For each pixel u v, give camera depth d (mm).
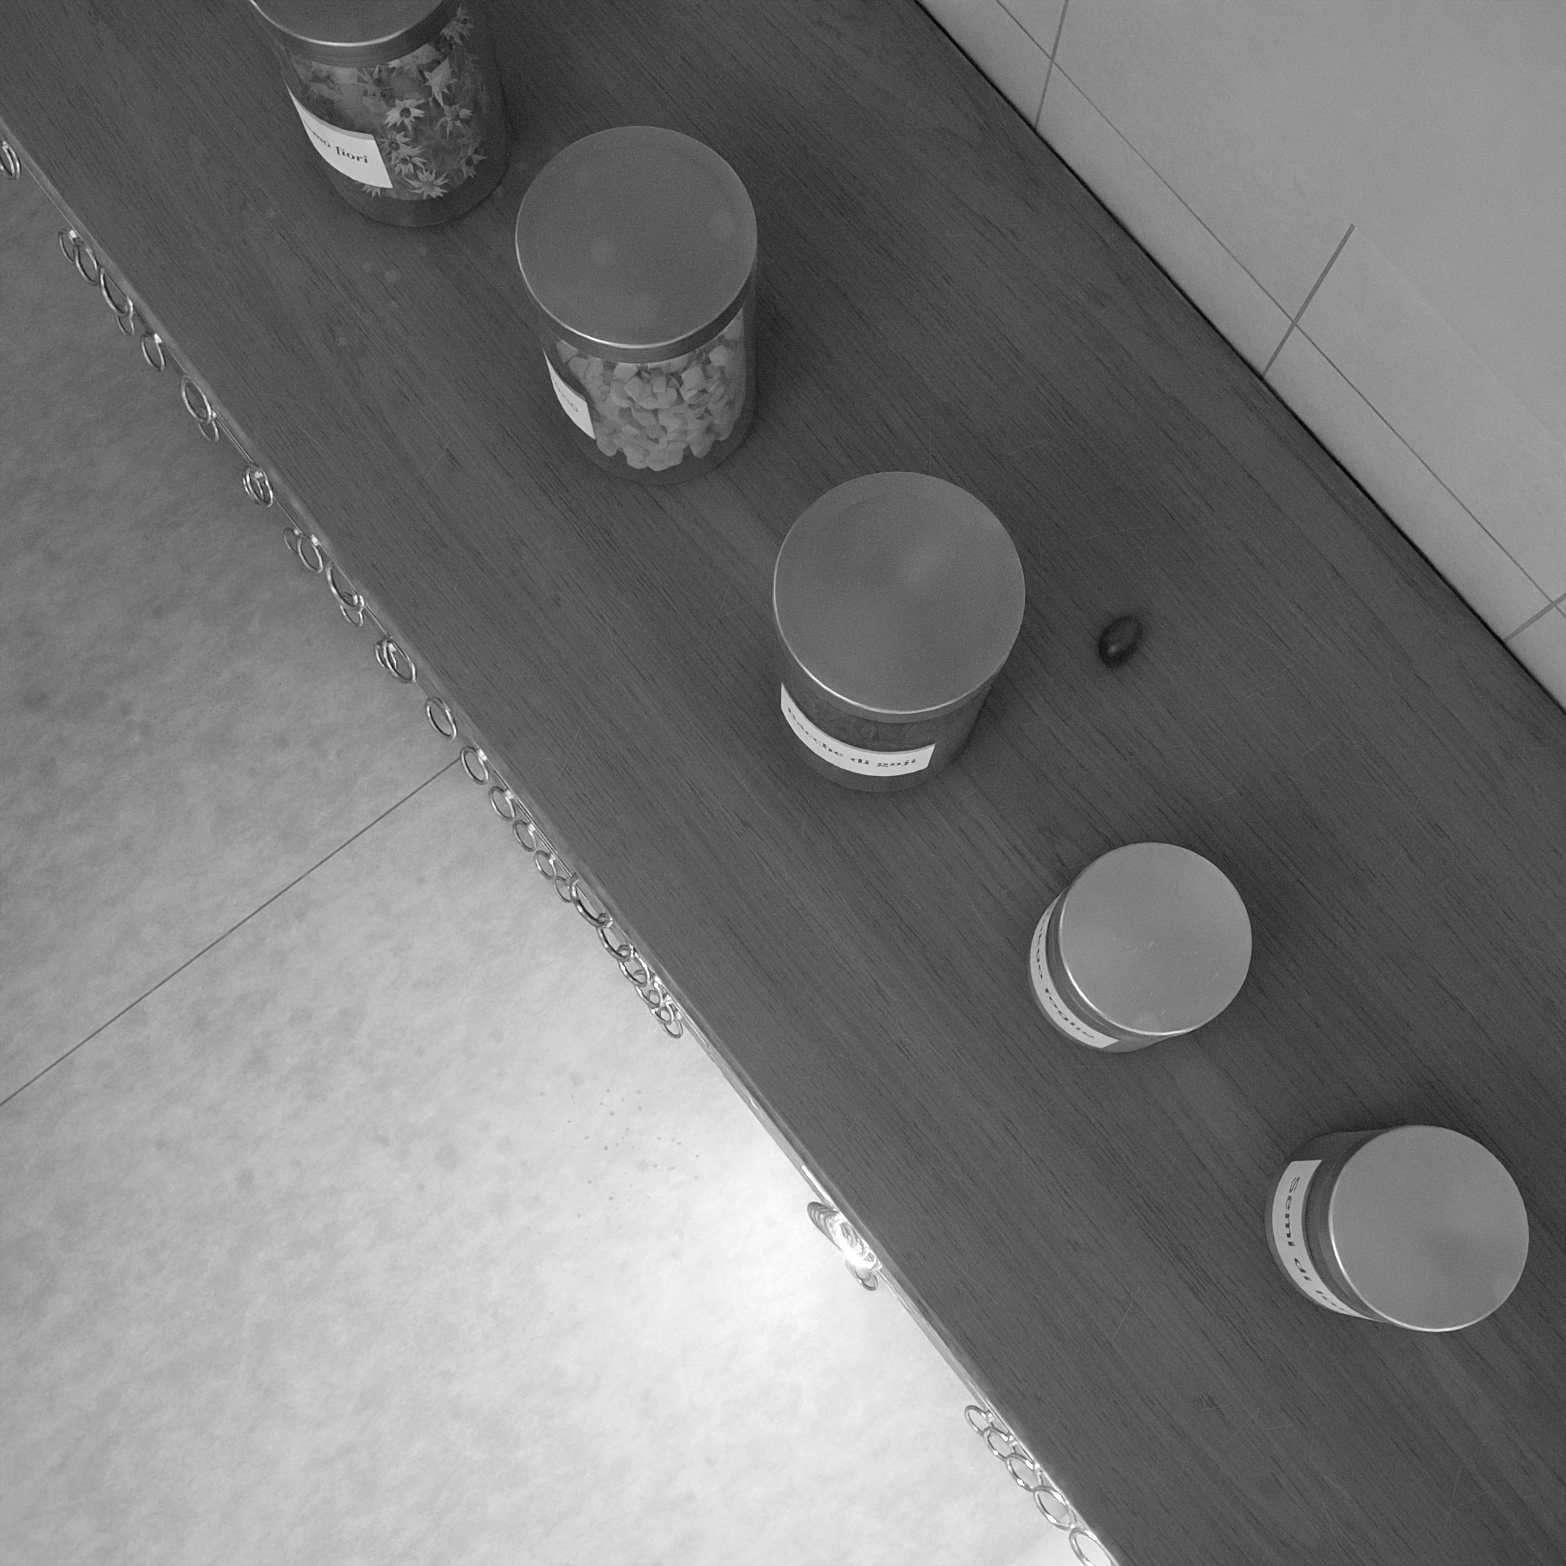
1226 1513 931
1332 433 1045
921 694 835
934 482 856
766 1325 2624
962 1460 2585
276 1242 2649
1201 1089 976
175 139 1094
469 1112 2688
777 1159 2672
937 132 1094
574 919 2747
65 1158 2675
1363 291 930
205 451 2905
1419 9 766
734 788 1010
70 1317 2628
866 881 999
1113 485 1047
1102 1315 951
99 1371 2612
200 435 2911
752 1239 2649
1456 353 898
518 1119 2685
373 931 2744
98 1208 2660
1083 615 1031
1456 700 1020
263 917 2749
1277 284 992
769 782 1011
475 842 2772
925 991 987
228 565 2865
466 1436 2593
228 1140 2680
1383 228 882
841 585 846
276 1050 2707
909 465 1050
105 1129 2683
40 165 1091
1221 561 1037
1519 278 823
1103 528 1042
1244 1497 932
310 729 2809
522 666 1025
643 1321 2625
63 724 2812
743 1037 982
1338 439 1043
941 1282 955
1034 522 1042
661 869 1001
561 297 877
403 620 1031
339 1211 2658
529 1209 2658
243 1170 2671
